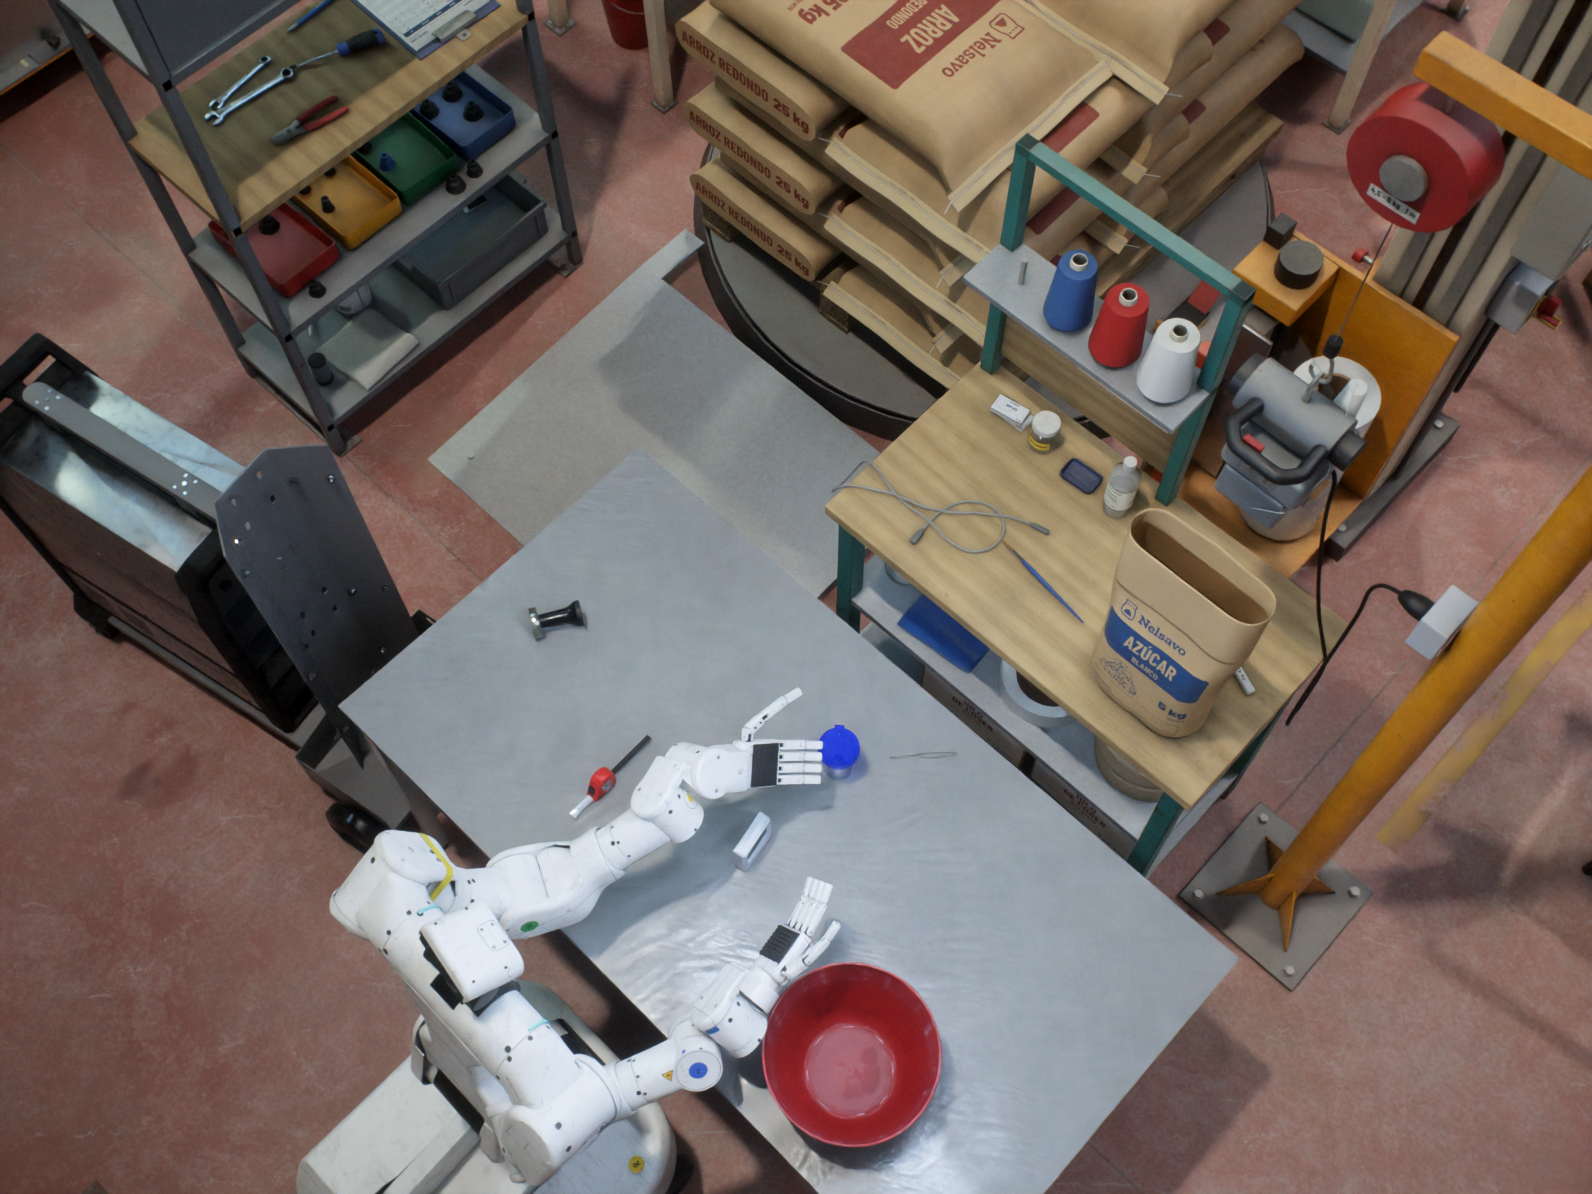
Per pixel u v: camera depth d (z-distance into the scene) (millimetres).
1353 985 3735
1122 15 3734
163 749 4015
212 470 3443
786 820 3074
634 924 2992
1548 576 2381
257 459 3038
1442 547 4218
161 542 3369
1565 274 4583
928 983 2939
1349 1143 3589
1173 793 3038
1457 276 3448
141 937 3815
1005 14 3699
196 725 4041
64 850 3908
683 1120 3620
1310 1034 3689
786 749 2934
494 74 4951
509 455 4350
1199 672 2817
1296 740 3992
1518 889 3829
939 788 3099
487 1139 2774
